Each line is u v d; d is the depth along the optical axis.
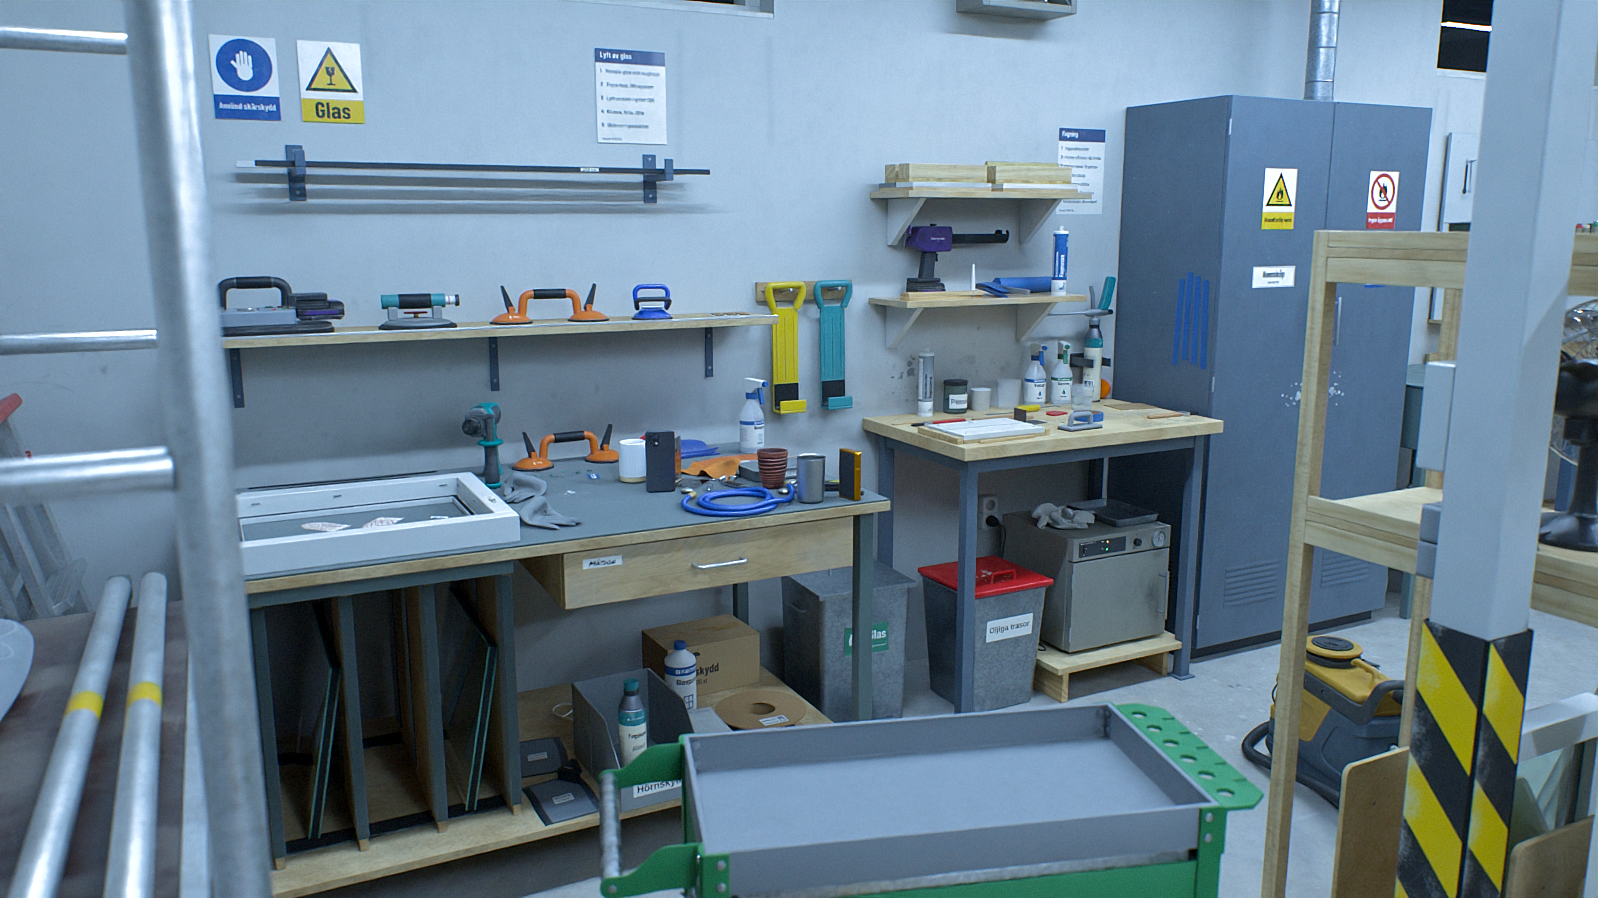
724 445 3.606
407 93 3.076
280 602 2.328
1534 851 1.950
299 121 2.970
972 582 3.499
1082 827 1.518
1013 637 3.687
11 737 1.432
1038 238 4.090
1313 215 3.992
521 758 3.016
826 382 3.744
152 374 2.914
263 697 2.421
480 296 3.248
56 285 2.791
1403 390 4.362
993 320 4.060
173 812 1.250
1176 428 3.723
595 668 3.592
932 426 3.556
